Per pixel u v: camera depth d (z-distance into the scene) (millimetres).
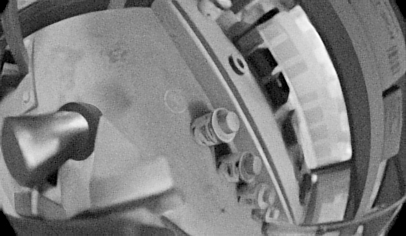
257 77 510
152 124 274
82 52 207
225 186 338
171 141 289
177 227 204
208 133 285
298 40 1636
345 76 387
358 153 387
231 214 318
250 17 1929
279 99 505
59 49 168
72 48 191
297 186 488
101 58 236
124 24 292
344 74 392
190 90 367
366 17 92
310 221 469
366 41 110
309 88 1836
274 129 469
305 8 418
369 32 106
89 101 203
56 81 160
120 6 337
